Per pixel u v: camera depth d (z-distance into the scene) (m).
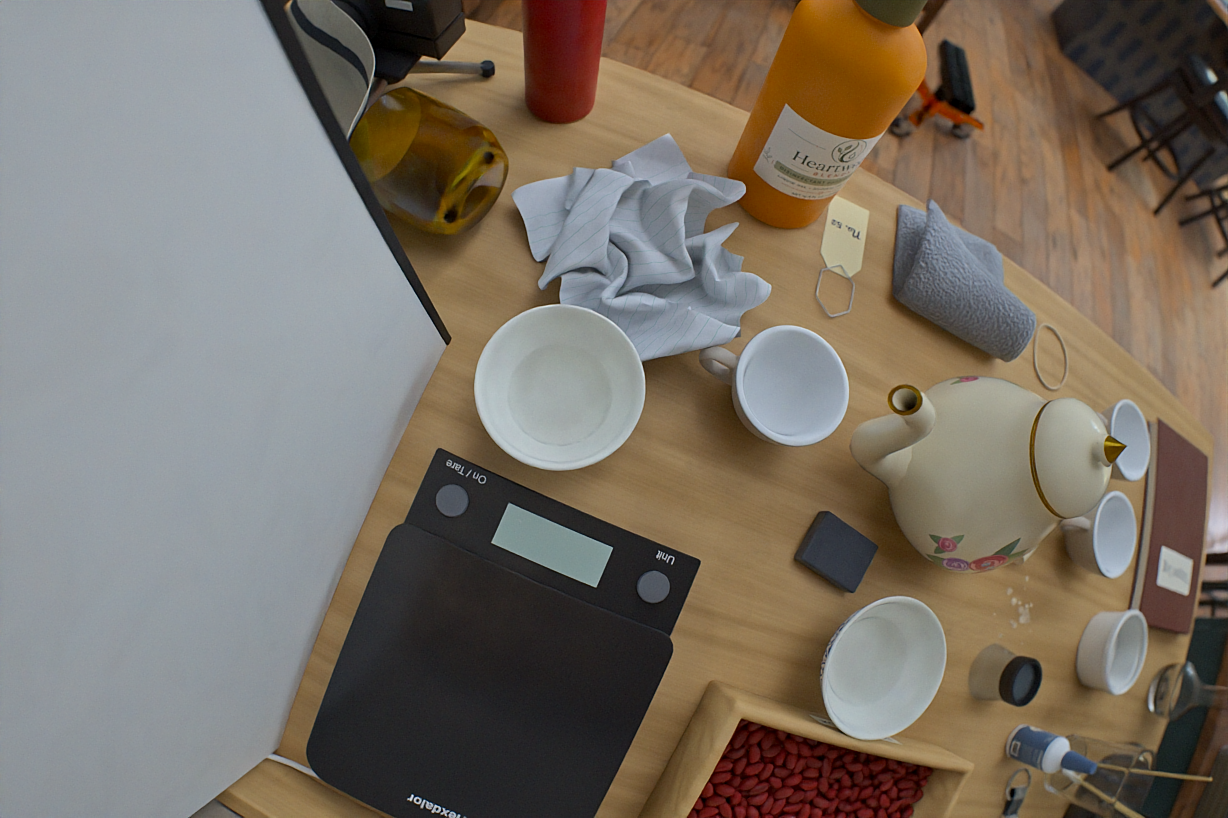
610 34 1.355
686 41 1.373
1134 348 1.318
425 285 0.342
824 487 0.335
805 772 0.274
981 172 1.384
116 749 0.108
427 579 0.275
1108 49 1.491
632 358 0.293
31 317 0.064
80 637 0.092
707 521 0.324
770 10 1.451
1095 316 1.319
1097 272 1.366
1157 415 0.383
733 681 0.303
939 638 0.271
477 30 0.398
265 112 0.106
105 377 0.089
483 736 0.257
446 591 0.274
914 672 0.281
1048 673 0.315
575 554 0.289
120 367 0.093
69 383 0.078
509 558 0.286
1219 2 0.734
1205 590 0.918
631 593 0.287
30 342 0.065
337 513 0.261
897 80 0.218
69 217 0.065
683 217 0.314
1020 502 0.227
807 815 0.265
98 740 0.099
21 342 0.063
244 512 0.170
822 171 0.299
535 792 0.252
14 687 0.066
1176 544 0.336
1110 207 1.463
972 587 0.327
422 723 0.256
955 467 0.257
